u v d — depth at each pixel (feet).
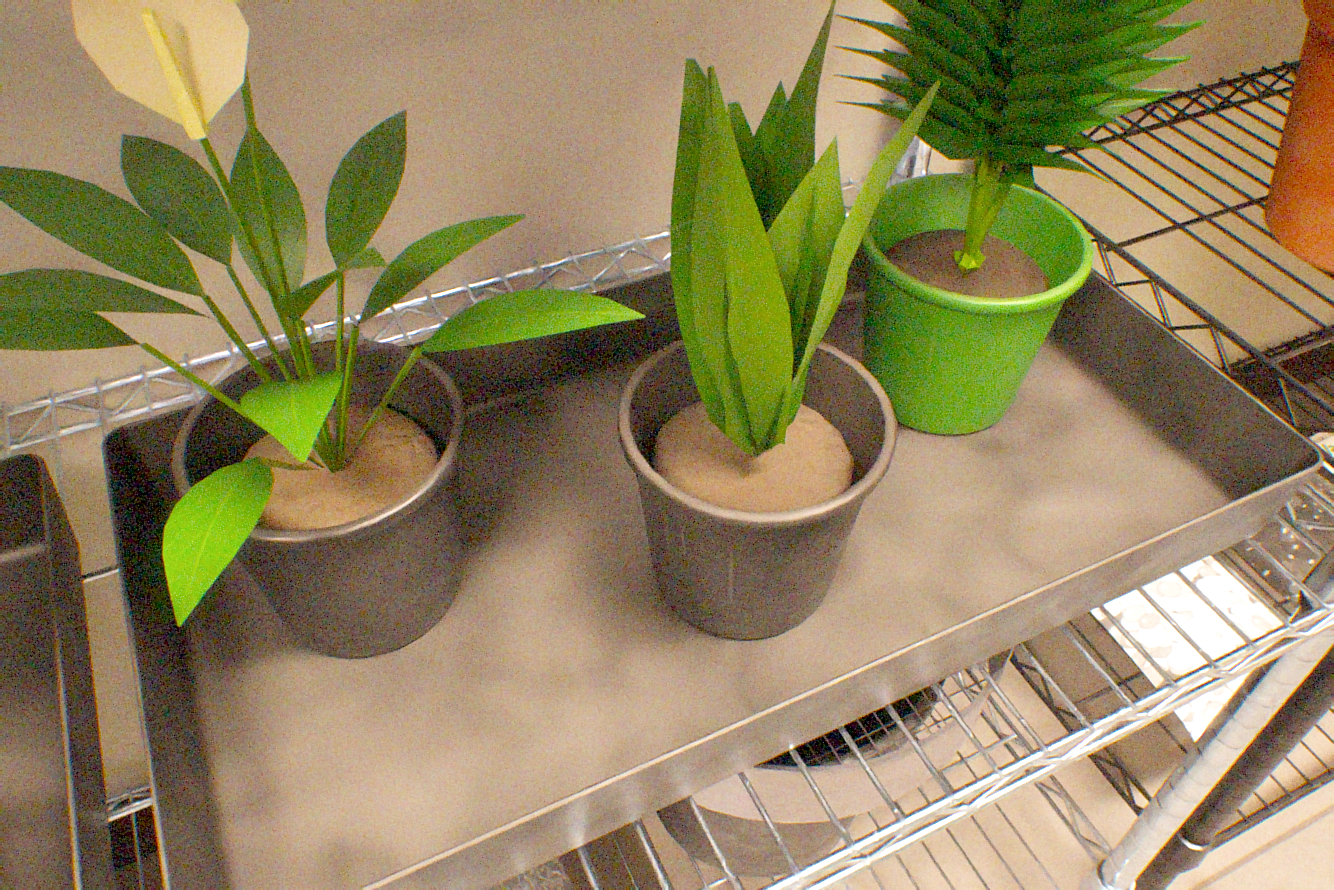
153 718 1.327
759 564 1.425
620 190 2.359
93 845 1.264
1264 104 2.874
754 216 1.084
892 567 1.711
